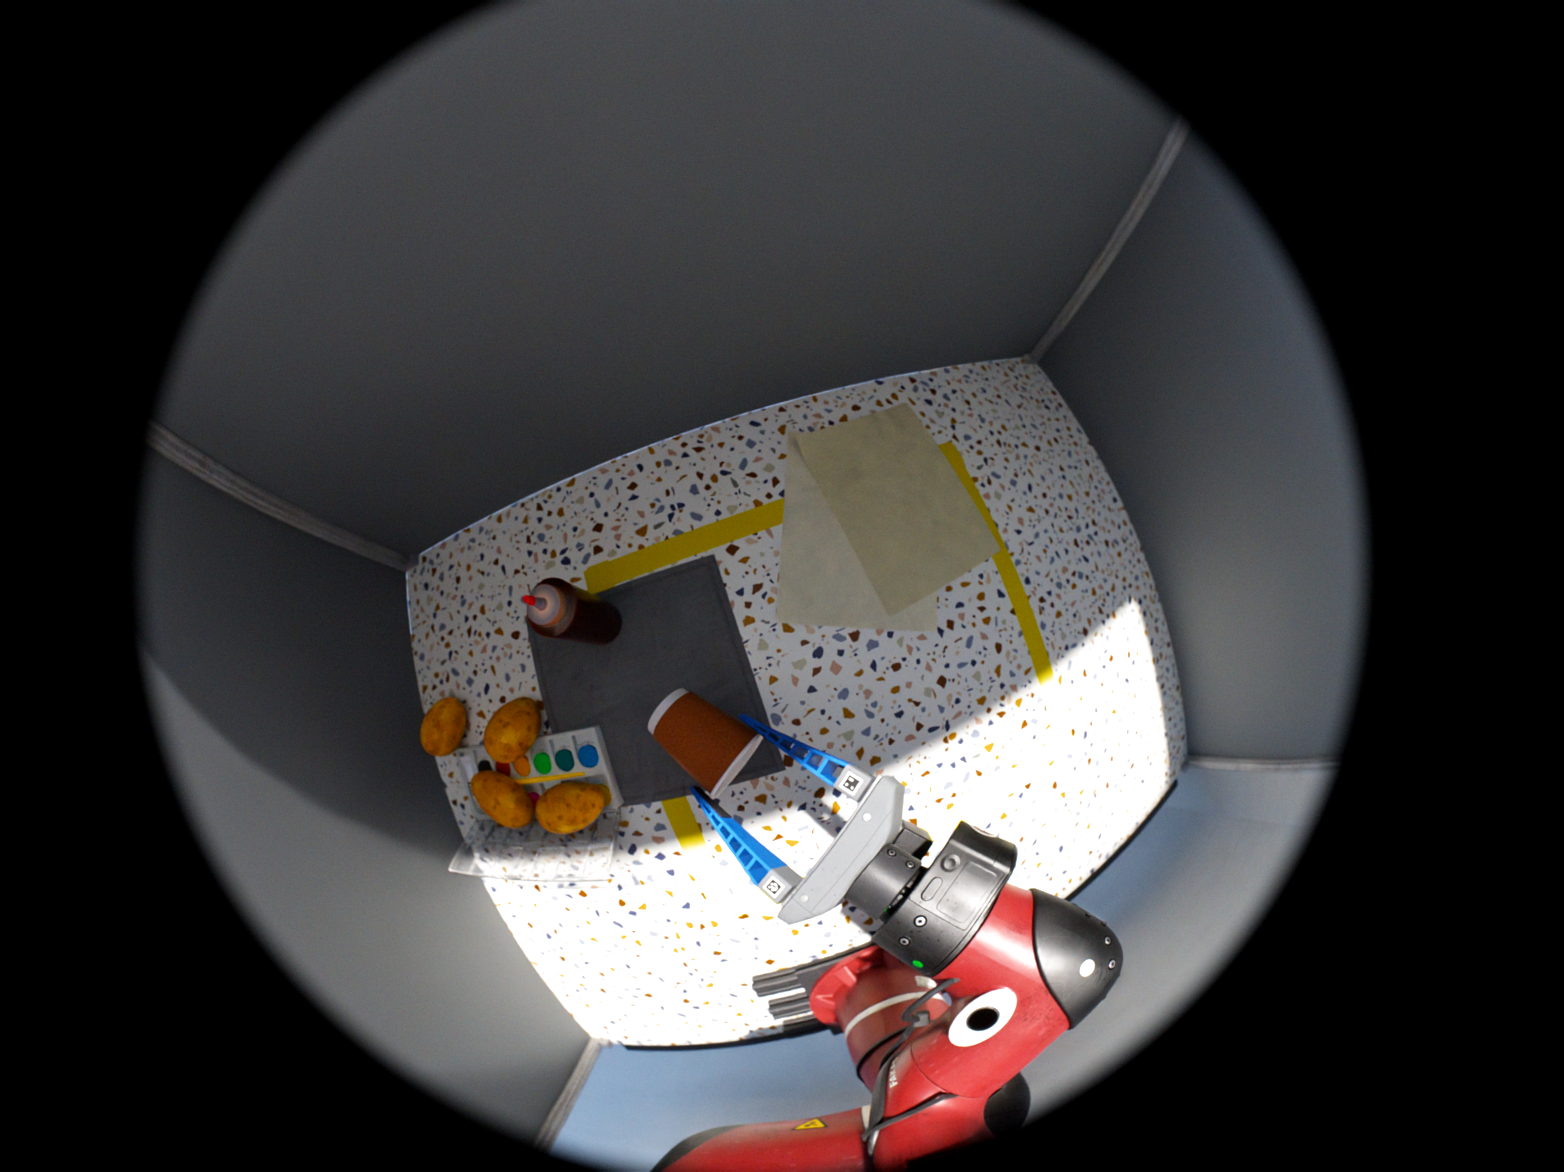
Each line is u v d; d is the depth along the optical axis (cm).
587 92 9.3
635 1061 30.3
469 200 13.2
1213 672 31.4
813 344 44.4
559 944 33.1
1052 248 30.3
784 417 54.3
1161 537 42.5
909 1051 8.2
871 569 47.9
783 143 17.6
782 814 40.1
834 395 55.4
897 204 25.1
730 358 42.5
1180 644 40.3
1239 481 22.5
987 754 41.0
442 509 43.8
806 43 8.0
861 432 53.2
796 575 47.9
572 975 31.1
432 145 7.1
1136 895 28.4
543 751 41.1
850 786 23.5
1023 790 39.0
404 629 44.9
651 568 48.5
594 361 35.0
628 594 47.6
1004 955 9.7
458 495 43.2
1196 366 23.9
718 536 49.5
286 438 17.2
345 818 19.4
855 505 50.3
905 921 14.3
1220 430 23.7
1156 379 33.1
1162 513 41.1
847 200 24.3
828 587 47.5
